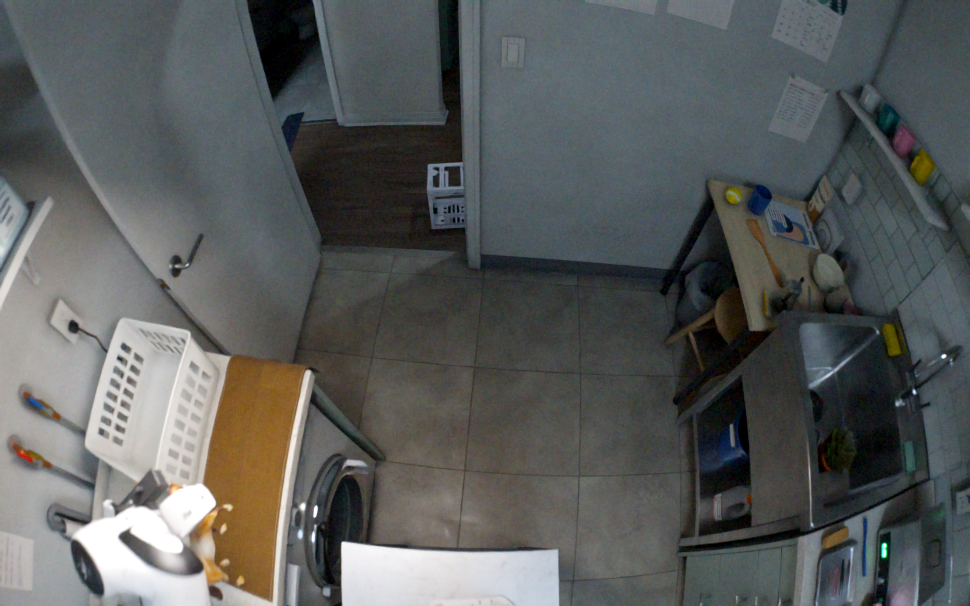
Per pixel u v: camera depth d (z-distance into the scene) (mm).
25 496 365
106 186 635
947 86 502
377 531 1471
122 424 707
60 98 399
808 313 979
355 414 1743
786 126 1232
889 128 809
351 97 2647
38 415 490
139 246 799
